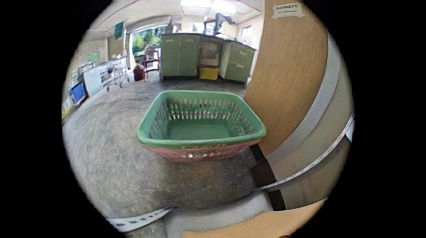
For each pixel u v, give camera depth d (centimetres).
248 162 43.4
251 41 253.0
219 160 44.0
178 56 118.5
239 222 11.0
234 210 16.1
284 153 20.7
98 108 53.0
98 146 23.6
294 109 22.4
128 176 23.4
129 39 225.2
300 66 15.5
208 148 24.2
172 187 28.0
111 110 58.2
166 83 132.0
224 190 30.0
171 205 20.2
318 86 9.7
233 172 38.3
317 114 9.4
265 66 35.7
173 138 47.4
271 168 25.1
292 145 17.9
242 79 166.3
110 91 97.9
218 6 148.6
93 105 53.2
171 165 37.5
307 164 9.7
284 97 27.3
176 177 32.8
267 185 22.3
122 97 83.2
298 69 17.0
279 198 13.5
